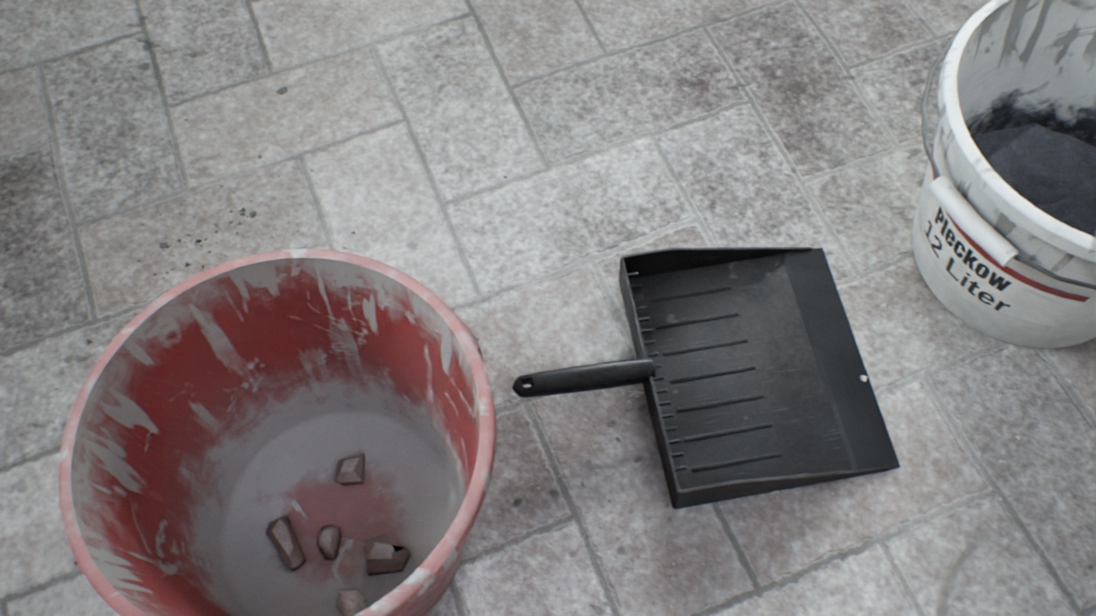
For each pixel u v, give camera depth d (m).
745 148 1.122
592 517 0.925
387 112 1.147
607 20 1.213
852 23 1.209
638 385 0.987
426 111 1.148
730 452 0.950
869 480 0.941
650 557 0.907
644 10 1.220
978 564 0.904
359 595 0.876
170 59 1.186
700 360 0.995
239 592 0.889
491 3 1.226
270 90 1.163
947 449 0.955
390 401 0.941
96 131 1.136
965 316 1.005
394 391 0.922
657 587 0.895
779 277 1.039
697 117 1.143
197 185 1.100
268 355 0.871
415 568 0.899
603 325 1.018
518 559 0.907
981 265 0.916
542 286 1.039
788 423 0.963
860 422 0.963
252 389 0.891
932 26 1.207
